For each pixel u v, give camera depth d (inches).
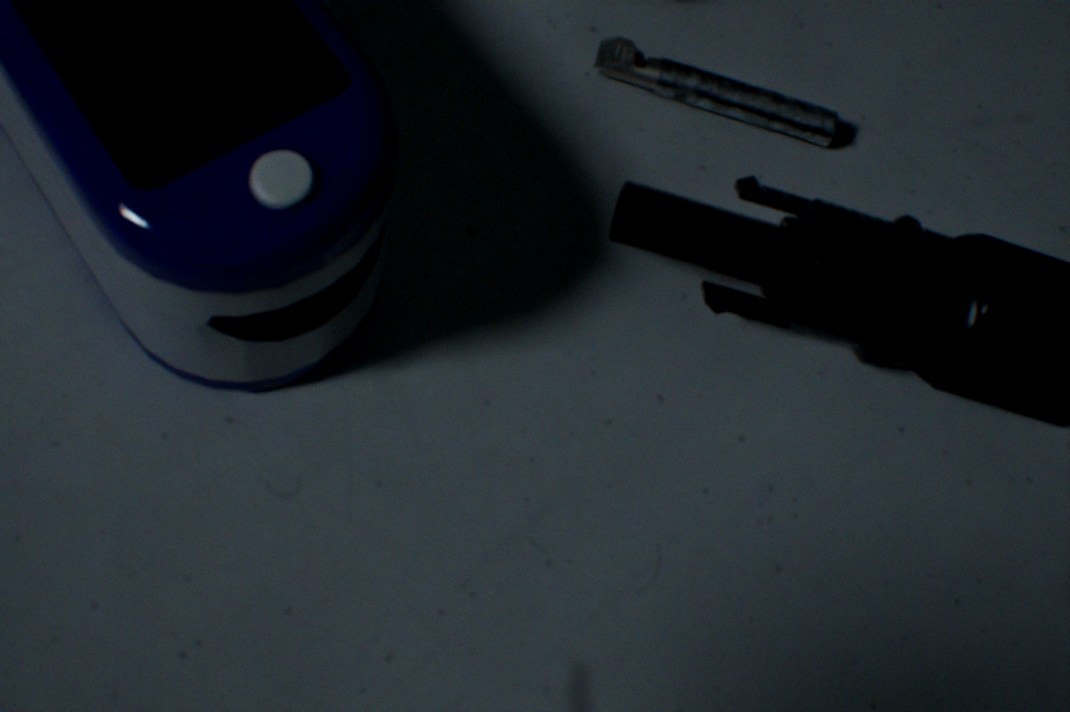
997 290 5.39
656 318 5.91
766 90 6.37
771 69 6.67
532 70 6.38
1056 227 6.60
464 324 5.72
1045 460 5.98
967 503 5.80
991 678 5.46
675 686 5.20
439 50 6.33
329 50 4.71
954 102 6.83
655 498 5.54
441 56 6.32
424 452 5.44
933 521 5.73
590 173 6.18
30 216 5.56
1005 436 5.99
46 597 4.88
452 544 5.29
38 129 4.51
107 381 5.31
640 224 5.53
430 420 5.50
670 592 5.37
